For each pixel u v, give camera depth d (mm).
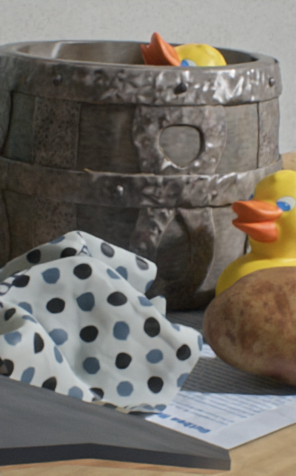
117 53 916
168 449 313
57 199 783
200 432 626
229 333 673
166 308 799
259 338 669
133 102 763
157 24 1184
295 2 1324
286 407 663
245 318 672
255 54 862
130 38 1162
